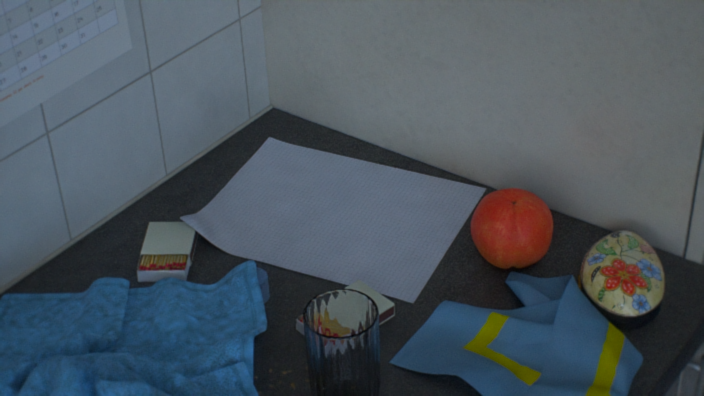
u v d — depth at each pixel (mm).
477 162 1341
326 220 1305
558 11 1174
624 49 1149
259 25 1438
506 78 1255
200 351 1133
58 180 1247
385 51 1342
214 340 1146
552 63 1209
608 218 1266
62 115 1221
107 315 1165
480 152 1330
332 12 1362
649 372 1096
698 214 1196
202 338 1149
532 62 1224
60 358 1026
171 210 1334
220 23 1377
